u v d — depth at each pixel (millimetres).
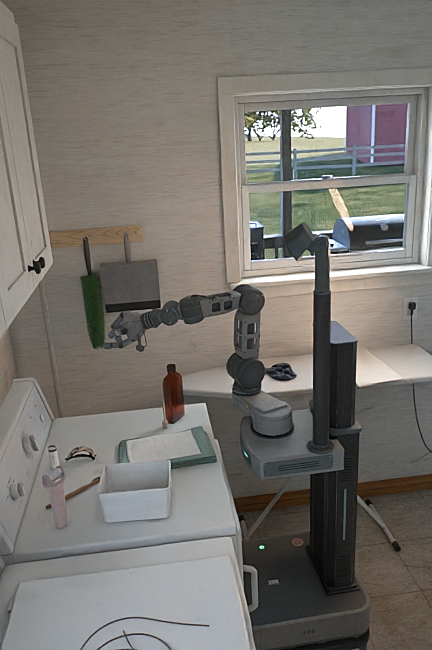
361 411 2861
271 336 2669
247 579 2170
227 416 2775
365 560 2578
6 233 1364
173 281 2525
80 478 1720
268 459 1782
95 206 2380
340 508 1971
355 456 1913
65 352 2568
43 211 1839
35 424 1903
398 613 2288
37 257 1677
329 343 1697
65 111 2249
